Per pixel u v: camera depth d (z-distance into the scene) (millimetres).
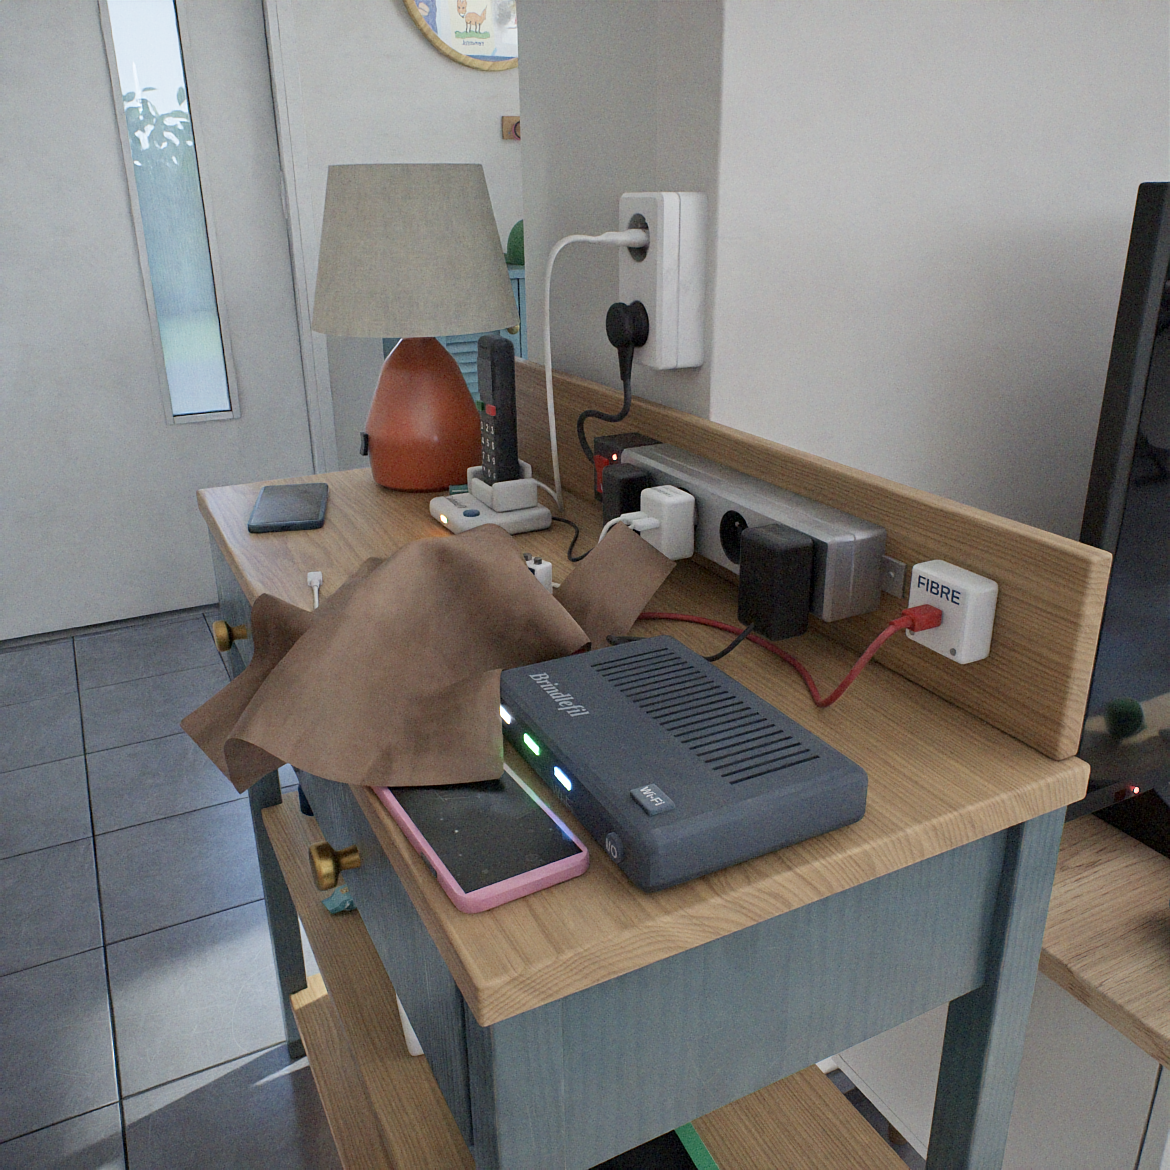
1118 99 999
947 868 582
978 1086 659
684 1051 527
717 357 882
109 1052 1425
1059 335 1064
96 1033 1457
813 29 826
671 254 847
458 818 527
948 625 612
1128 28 976
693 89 837
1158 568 911
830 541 665
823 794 506
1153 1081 839
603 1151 523
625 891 486
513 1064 461
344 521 1035
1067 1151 937
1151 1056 823
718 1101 553
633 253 886
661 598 831
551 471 1149
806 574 679
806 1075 879
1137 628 925
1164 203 769
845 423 970
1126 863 1017
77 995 1526
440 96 2763
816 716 644
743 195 844
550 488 1121
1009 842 599
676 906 475
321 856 634
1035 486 1121
